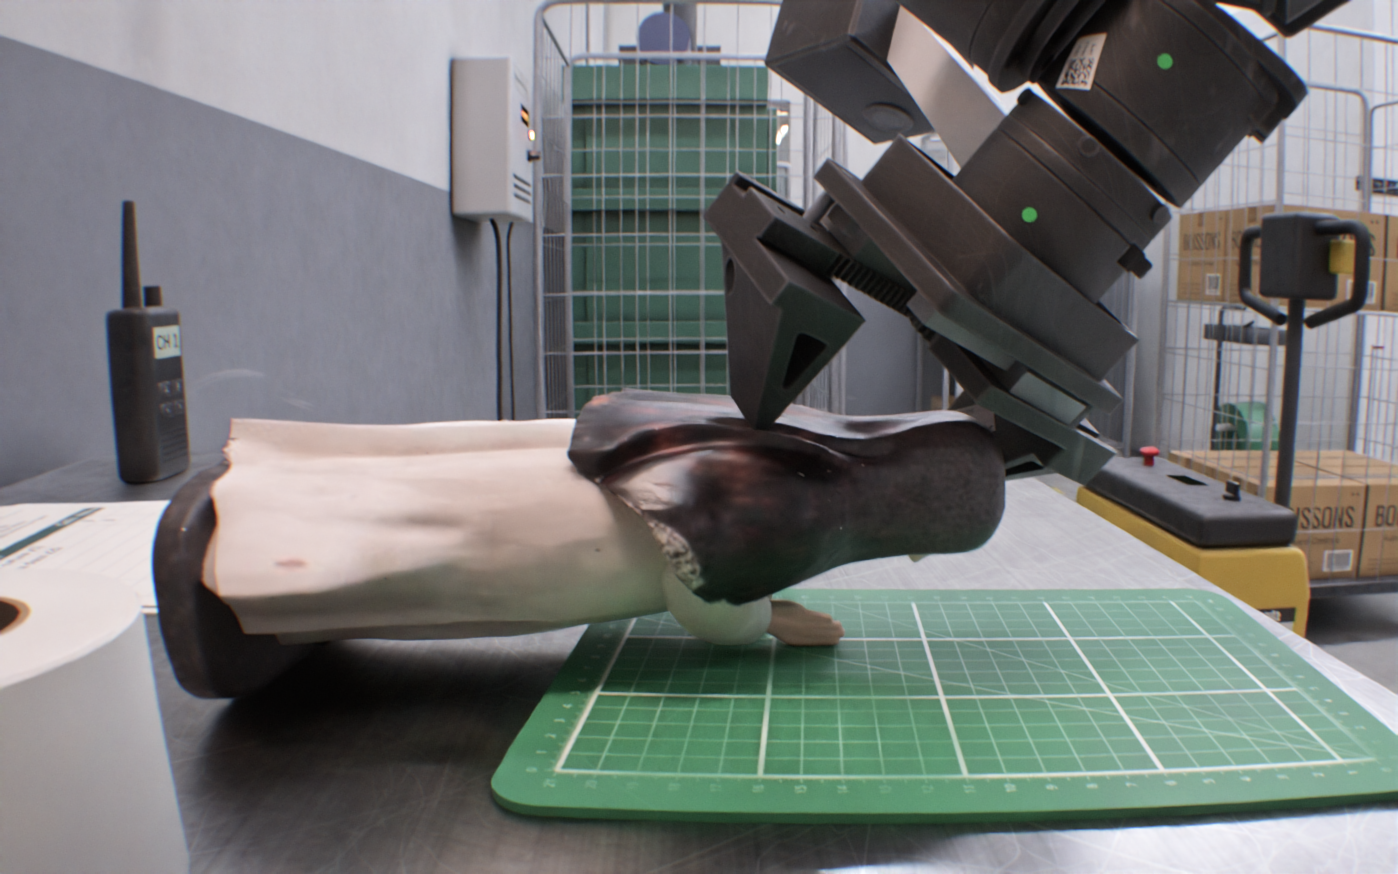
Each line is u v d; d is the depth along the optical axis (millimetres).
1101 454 346
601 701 288
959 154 315
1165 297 3288
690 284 3504
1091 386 312
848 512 299
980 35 279
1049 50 282
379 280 1583
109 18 731
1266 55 252
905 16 348
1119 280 5890
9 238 623
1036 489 613
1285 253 1751
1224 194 5166
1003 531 508
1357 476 2940
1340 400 4229
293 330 1217
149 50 808
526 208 2283
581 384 3536
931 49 335
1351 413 3458
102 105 736
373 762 250
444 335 2040
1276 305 2612
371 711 281
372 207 1531
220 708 276
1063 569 440
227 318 1020
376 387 1578
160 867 174
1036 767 250
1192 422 5654
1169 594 393
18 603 177
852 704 289
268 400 1140
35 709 145
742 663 320
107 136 749
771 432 294
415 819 223
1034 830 225
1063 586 415
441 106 1955
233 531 252
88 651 157
